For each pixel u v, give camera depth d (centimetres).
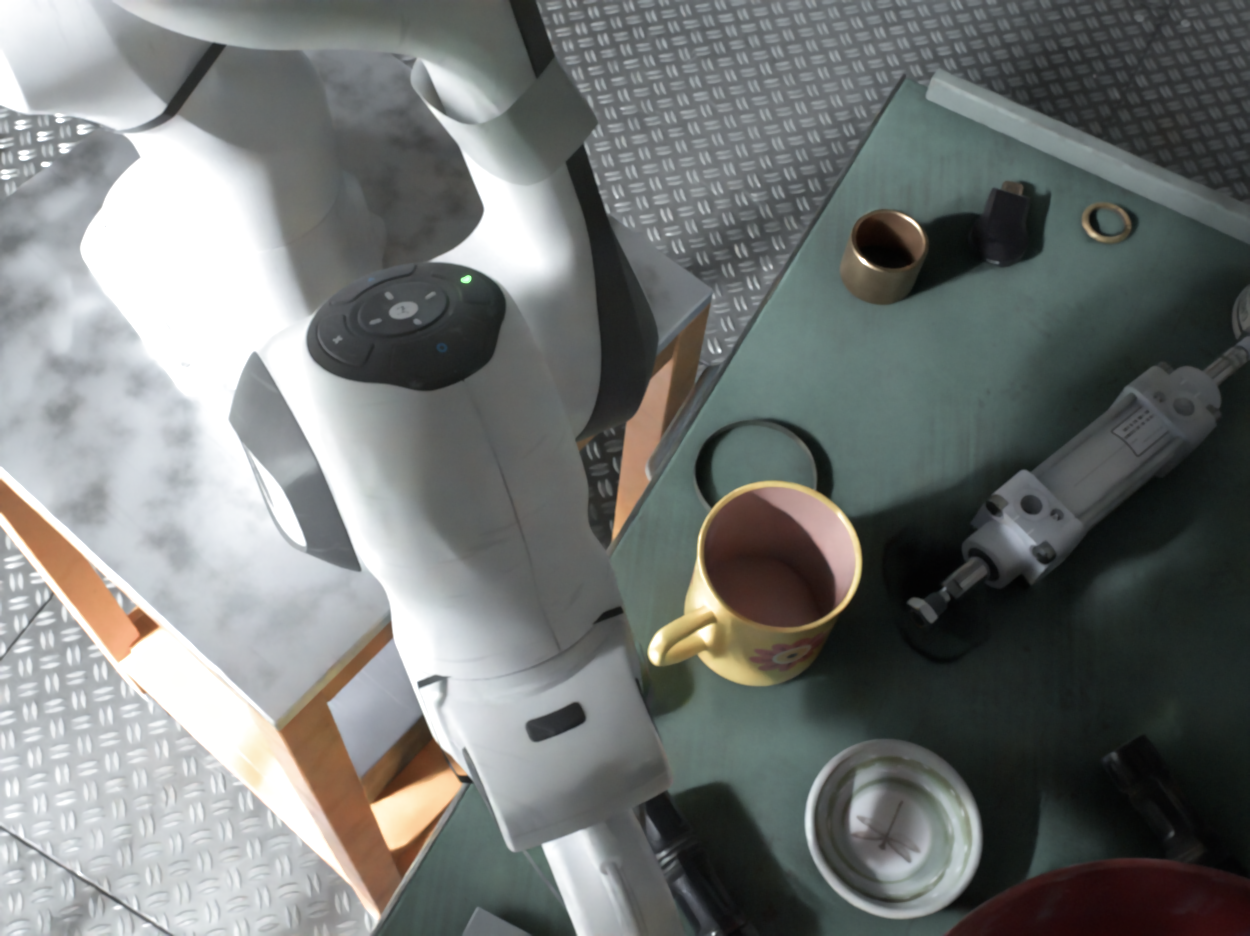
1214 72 229.3
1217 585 87.6
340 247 91.1
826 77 224.9
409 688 144.1
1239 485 90.8
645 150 216.7
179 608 90.3
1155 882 65.8
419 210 104.9
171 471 94.5
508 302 49.1
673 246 209.0
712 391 92.3
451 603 50.4
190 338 97.9
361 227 95.8
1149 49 230.8
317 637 89.9
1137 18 233.8
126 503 93.3
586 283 57.8
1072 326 95.6
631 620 84.7
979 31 230.8
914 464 90.3
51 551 131.1
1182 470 91.1
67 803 168.9
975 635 85.4
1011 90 225.5
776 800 80.3
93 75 67.7
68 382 97.1
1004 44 229.8
